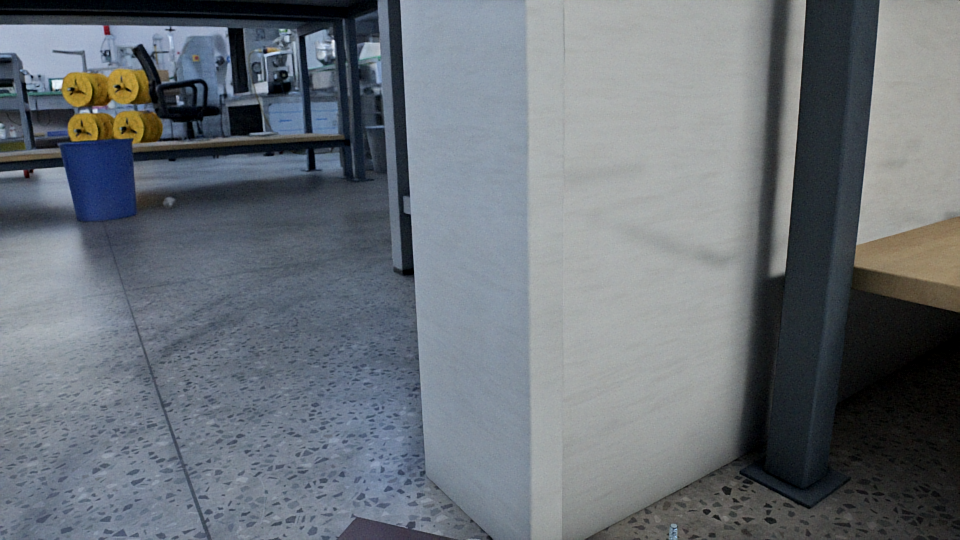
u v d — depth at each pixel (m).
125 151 2.135
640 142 0.437
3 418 0.702
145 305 1.133
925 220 0.735
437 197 0.479
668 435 0.521
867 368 0.718
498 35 0.383
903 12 0.615
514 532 0.461
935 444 0.600
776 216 0.549
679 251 0.483
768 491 0.541
